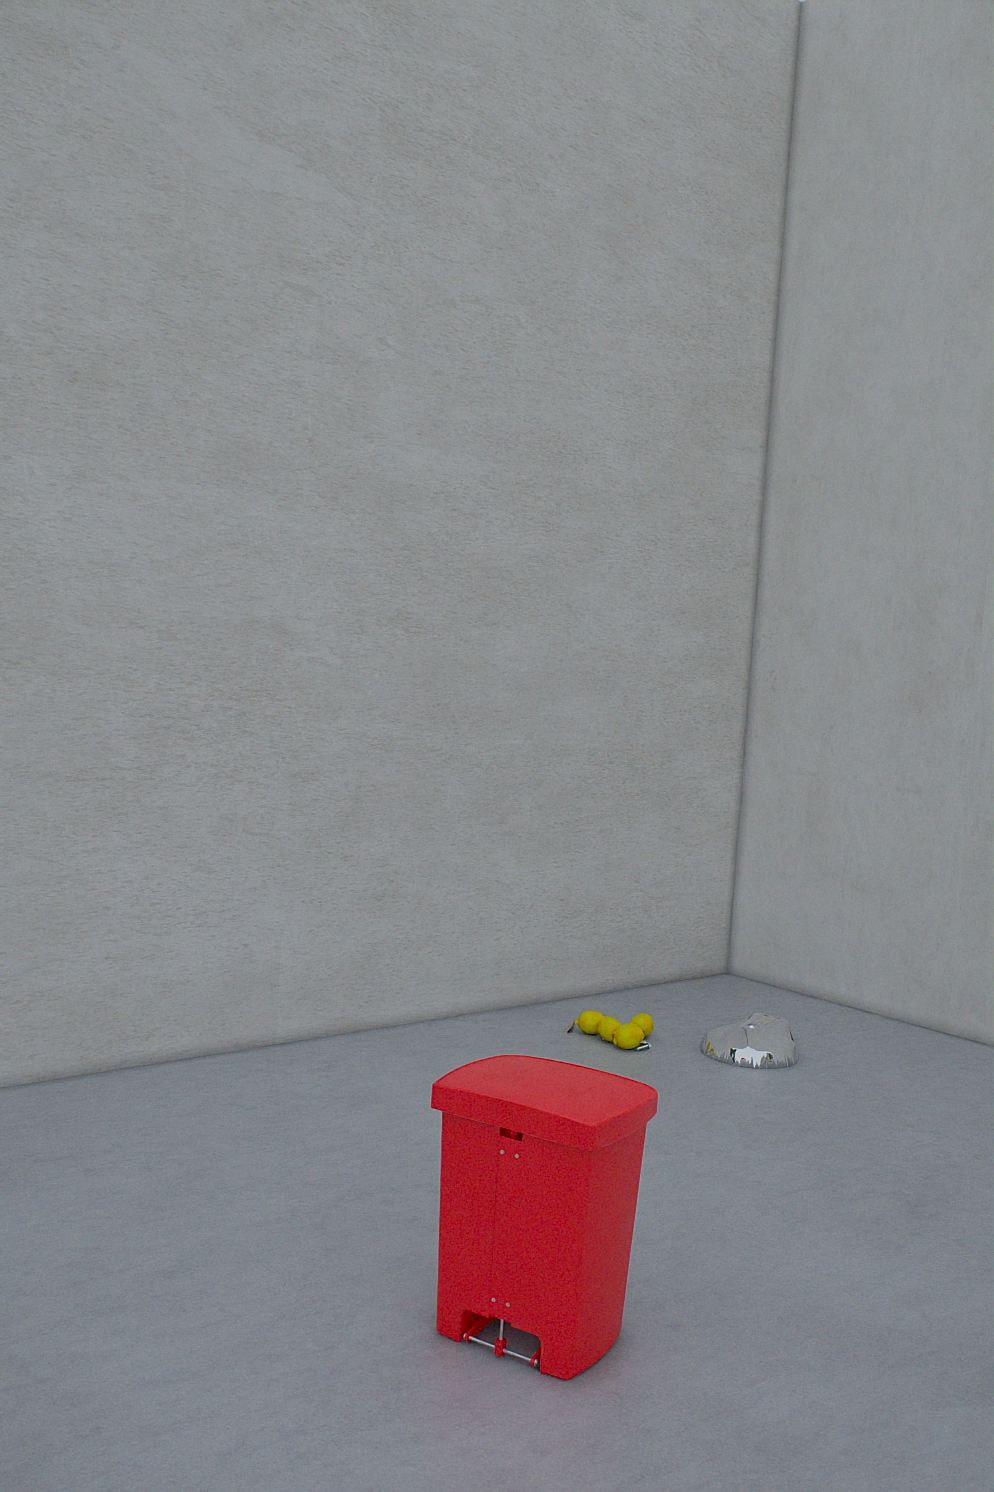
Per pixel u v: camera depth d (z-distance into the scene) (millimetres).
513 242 4211
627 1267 2273
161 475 3493
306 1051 3830
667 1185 2987
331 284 3784
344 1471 1854
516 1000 4505
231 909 3744
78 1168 2866
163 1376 2066
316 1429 1951
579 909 4668
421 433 4038
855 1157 3247
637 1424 2019
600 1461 1917
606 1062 3915
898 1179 3117
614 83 4439
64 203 3263
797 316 5032
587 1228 2113
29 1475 1799
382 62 3832
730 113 4829
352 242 3818
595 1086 2255
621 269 4534
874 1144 3350
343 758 3952
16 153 3177
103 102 3305
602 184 4442
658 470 4741
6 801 3296
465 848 4297
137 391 3429
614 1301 2222
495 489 4250
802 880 4982
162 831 3583
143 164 3387
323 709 3890
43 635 3321
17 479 3245
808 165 5002
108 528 3409
